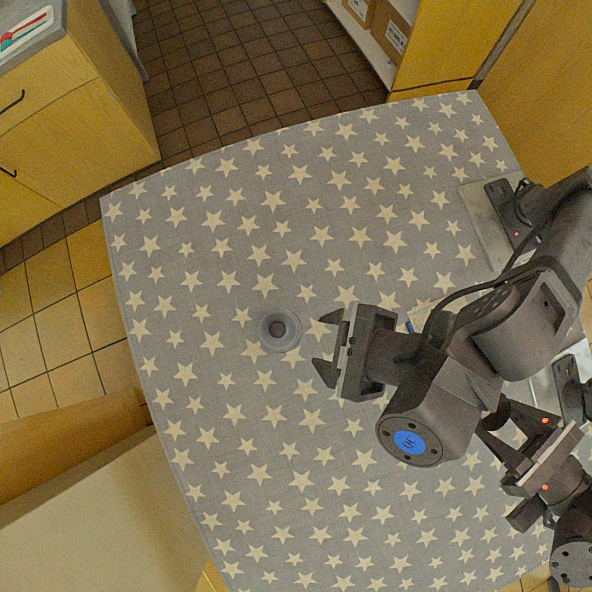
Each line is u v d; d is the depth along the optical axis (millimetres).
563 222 263
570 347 635
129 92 1093
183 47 1560
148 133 1228
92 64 745
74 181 1175
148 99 1508
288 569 585
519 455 287
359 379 312
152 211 684
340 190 690
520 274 247
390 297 662
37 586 303
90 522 489
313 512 604
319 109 1494
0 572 262
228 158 700
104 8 990
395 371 297
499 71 1279
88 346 1341
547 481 269
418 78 1313
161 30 1584
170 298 659
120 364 1333
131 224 680
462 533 594
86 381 1321
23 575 293
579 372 628
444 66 1261
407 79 1301
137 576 518
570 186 276
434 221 683
